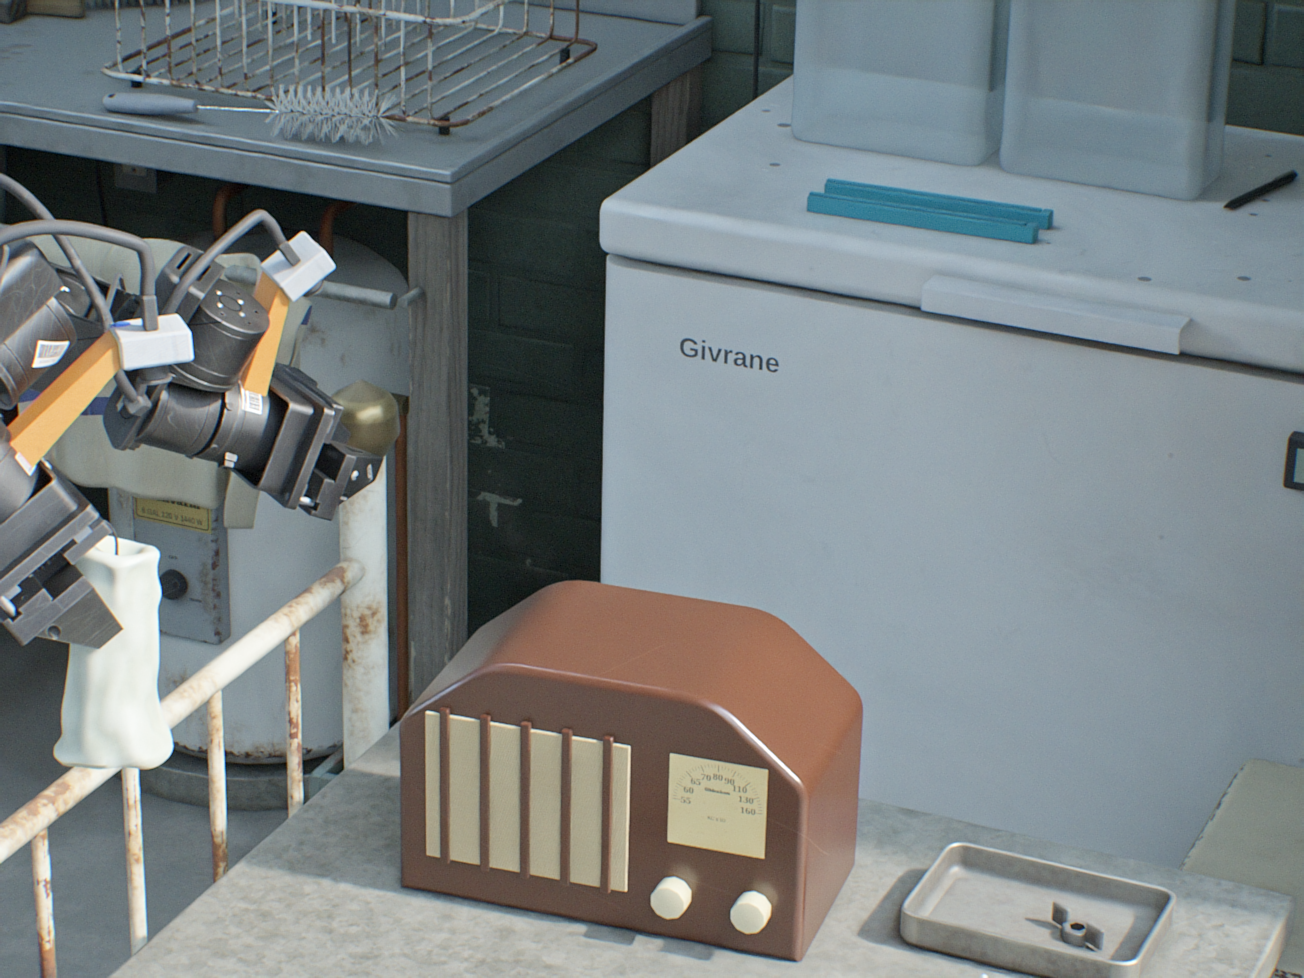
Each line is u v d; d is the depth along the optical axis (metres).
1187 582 3.022
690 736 1.953
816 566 3.178
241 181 3.252
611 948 2.005
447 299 3.214
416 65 3.522
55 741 3.922
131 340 1.616
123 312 2.058
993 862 2.078
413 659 3.392
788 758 1.952
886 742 3.219
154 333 1.622
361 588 2.263
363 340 3.650
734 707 1.949
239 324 2.032
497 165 3.240
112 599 1.650
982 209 3.084
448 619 3.356
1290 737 3.038
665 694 1.949
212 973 1.968
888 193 3.113
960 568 3.114
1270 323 2.892
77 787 1.958
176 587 3.678
